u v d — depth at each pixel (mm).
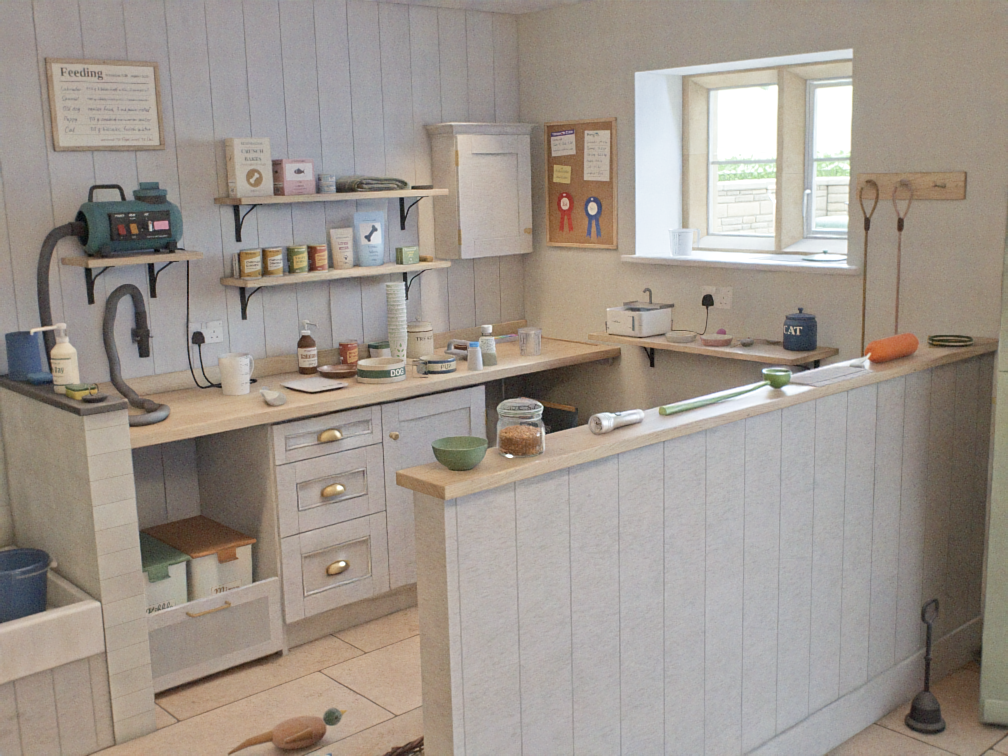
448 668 2238
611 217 4816
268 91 4298
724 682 2868
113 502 3288
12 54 3670
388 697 3649
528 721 2401
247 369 4067
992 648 3308
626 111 4681
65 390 3356
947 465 3535
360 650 4017
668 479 2617
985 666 3325
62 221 3842
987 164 3588
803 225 4573
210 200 4193
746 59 4206
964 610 3742
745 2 4173
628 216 4756
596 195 4863
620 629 2567
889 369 3170
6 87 3670
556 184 5035
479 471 2222
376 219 4593
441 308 4988
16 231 3745
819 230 4521
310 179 4295
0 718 3157
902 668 3470
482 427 4457
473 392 4403
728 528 2799
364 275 4441
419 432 4258
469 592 2242
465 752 2287
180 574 3759
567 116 4938
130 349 4058
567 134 4937
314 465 3952
